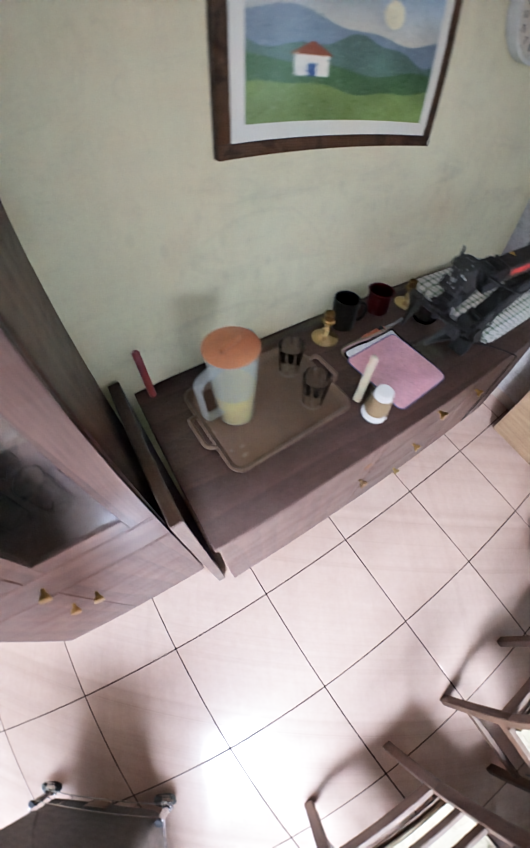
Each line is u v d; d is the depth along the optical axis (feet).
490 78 1.968
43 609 2.271
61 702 3.306
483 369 3.000
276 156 1.871
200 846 2.395
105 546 2.028
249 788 2.864
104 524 1.877
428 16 1.327
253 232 2.247
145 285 2.108
